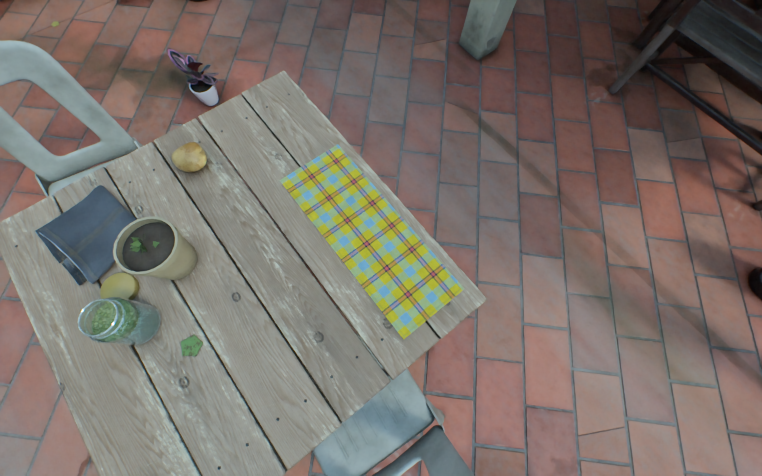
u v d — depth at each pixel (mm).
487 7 1872
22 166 1798
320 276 825
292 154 942
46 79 1069
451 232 1743
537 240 1742
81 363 741
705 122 2043
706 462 1417
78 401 715
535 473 1385
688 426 1463
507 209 1799
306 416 719
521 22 2292
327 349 767
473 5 1936
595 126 2007
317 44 2165
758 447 1443
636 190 1867
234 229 860
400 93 2048
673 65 2197
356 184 915
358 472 994
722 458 1424
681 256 1736
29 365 1466
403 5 2314
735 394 1514
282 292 808
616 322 1608
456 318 800
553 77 2130
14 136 1140
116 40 2125
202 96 1868
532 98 2066
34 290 792
